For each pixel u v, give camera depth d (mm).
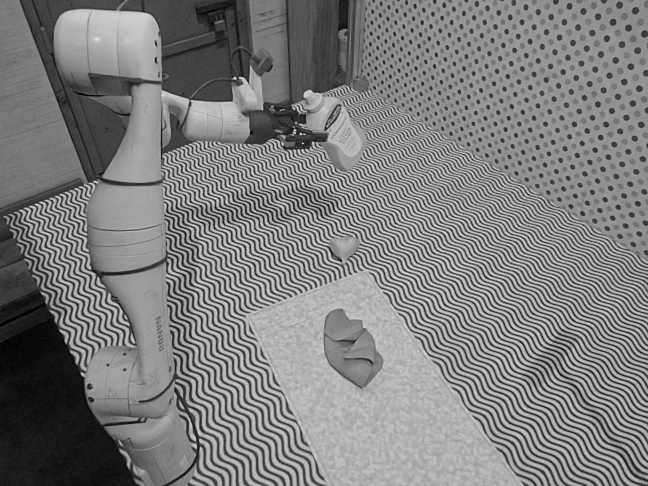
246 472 925
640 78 1107
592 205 1332
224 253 1299
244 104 925
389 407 1006
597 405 1011
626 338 1118
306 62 2233
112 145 2153
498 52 1362
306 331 1130
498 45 1353
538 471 923
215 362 1082
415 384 1040
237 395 1029
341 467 926
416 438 963
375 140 1637
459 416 992
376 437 964
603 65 1159
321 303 1183
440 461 933
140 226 628
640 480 910
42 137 1902
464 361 1081
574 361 1080
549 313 1166
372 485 904
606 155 1244
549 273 1249
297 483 911
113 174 613
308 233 1347
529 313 1167
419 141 1633
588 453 945
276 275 1248
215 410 1007
